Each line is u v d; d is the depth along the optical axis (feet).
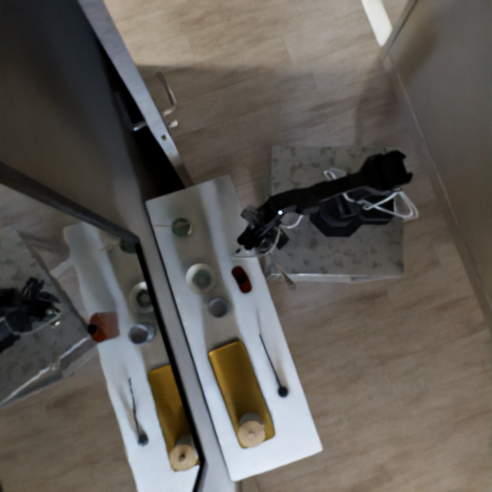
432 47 6.350
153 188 6.382
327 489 7.013
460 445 7.078
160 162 7.733
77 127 3.283
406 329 7.321
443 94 6.462
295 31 8.024
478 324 7.320
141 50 8.007
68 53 3.797
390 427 7.125
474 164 6.276
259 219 3.680
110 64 6.188
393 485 7.011
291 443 4.613
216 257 4.872
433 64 6.463
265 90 7.884
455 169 6.796
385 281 7.427
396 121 7.786
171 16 8.087
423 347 7.281
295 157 5.142
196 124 7.816
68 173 2.710
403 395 7.186
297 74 7.917
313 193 3.525
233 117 7.825
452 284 7.409
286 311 7.379
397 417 7.143
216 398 4.679
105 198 3.415
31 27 2.953
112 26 2.575
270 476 7.047
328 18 8.050
